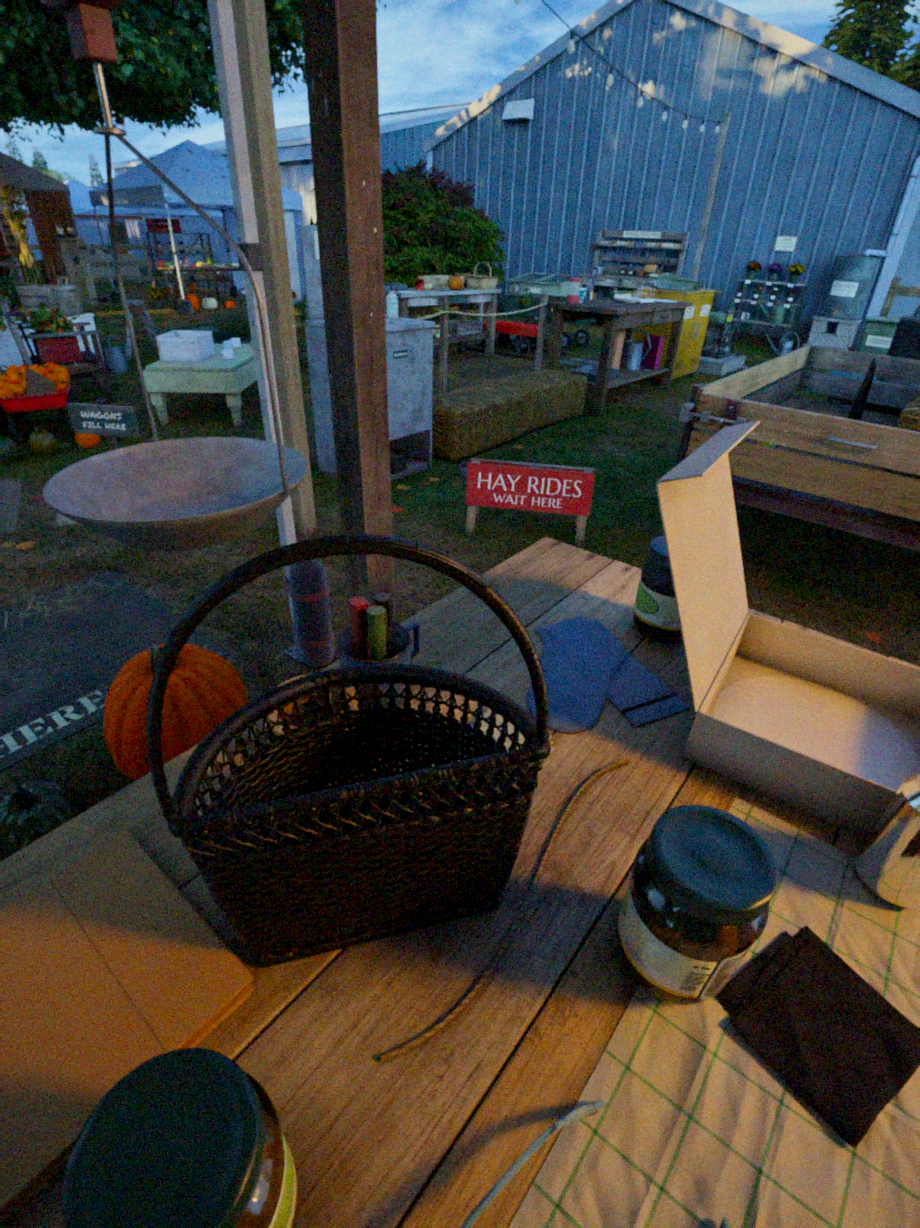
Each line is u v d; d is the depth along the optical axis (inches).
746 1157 14.18
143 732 53.33
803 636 30.11
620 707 28.47
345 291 43.11
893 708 28.99
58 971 16.69
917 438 71.60
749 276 362.08
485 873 18.35
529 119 413.43
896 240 317.91
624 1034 16.55
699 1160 14.12
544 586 38.58
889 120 299.81
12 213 358.23
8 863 20.33
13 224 360.35
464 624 34.44
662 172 376.88
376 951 18.38
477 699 18.14
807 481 81.60
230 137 49.59
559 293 416.25
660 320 209.11
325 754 20.08
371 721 20.06
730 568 28.72
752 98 332.01
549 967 18.14
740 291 360.94
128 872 19.50
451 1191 13.55
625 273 410.15
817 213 335.90
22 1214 12.73
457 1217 13.15
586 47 373.02
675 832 16.07
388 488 53.69
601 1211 13.28
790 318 349.44
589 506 108.24
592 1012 17.06
